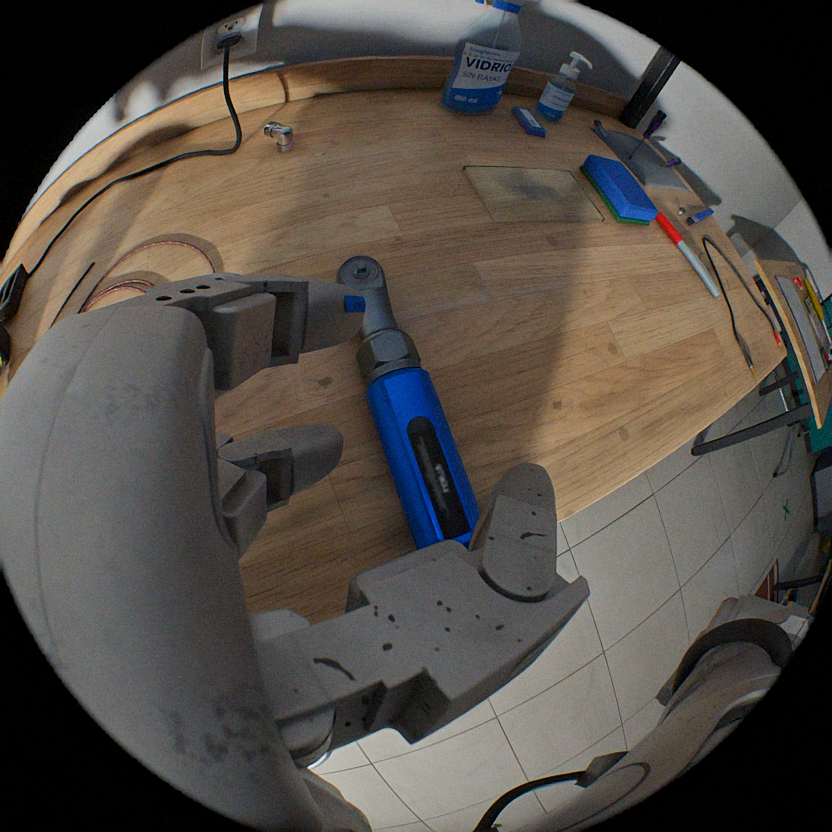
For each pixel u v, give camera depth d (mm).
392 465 223
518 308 305
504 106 419
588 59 377
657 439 298
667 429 303
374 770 850
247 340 83
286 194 301
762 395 1614
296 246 286
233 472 110
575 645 1089
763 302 433
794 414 817
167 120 275
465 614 51
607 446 285
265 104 339
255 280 95
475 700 51
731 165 718
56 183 204
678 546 1262
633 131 508
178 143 306
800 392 1682
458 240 315
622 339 320
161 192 282
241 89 294
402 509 245
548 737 967
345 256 290
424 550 66
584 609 1131
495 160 364
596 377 301
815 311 933
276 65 301
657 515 1278
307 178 310
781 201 959
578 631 1105
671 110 500
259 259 277
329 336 121
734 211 1087
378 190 318
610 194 364
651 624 1151
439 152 351
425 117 372
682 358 333
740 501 1395
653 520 1269
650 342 327
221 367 78
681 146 649
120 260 252
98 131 208
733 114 400
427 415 218
